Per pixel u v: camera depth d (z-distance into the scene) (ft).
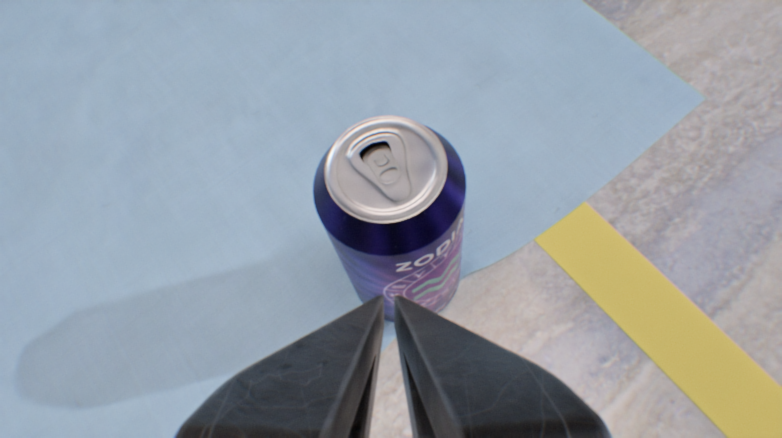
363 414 0.377
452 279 0.879
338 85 1.222
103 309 1.049
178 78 1.271
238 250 1.077
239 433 0.230
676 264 0.994
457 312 0.992
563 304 0.982
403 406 0.934
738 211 1.025
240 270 1.059
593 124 1.126
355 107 1.193
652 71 1.168
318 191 0.693
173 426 0.949
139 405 0.968
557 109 1.148
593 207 1.054
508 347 0.959
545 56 1.207
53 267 1.096
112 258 1.093
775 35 1.184
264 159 1.158
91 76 1.297
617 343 0.946
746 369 0.908
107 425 0.958
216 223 1.105
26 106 1.276
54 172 1.192
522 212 1.058
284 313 1.013
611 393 0.913
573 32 1.228
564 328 0.964
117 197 1.151
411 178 0.659
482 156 1.110
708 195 1.044
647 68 1.172
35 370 1.010
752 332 0.933
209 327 1.017
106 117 1.242
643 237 1.020
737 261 0.986
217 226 1.102
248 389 0.272
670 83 1.152
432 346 0.335
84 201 1.154
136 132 1.217
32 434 0.962
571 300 0.984
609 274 0.996
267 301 1.027
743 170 1.059
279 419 0.242
